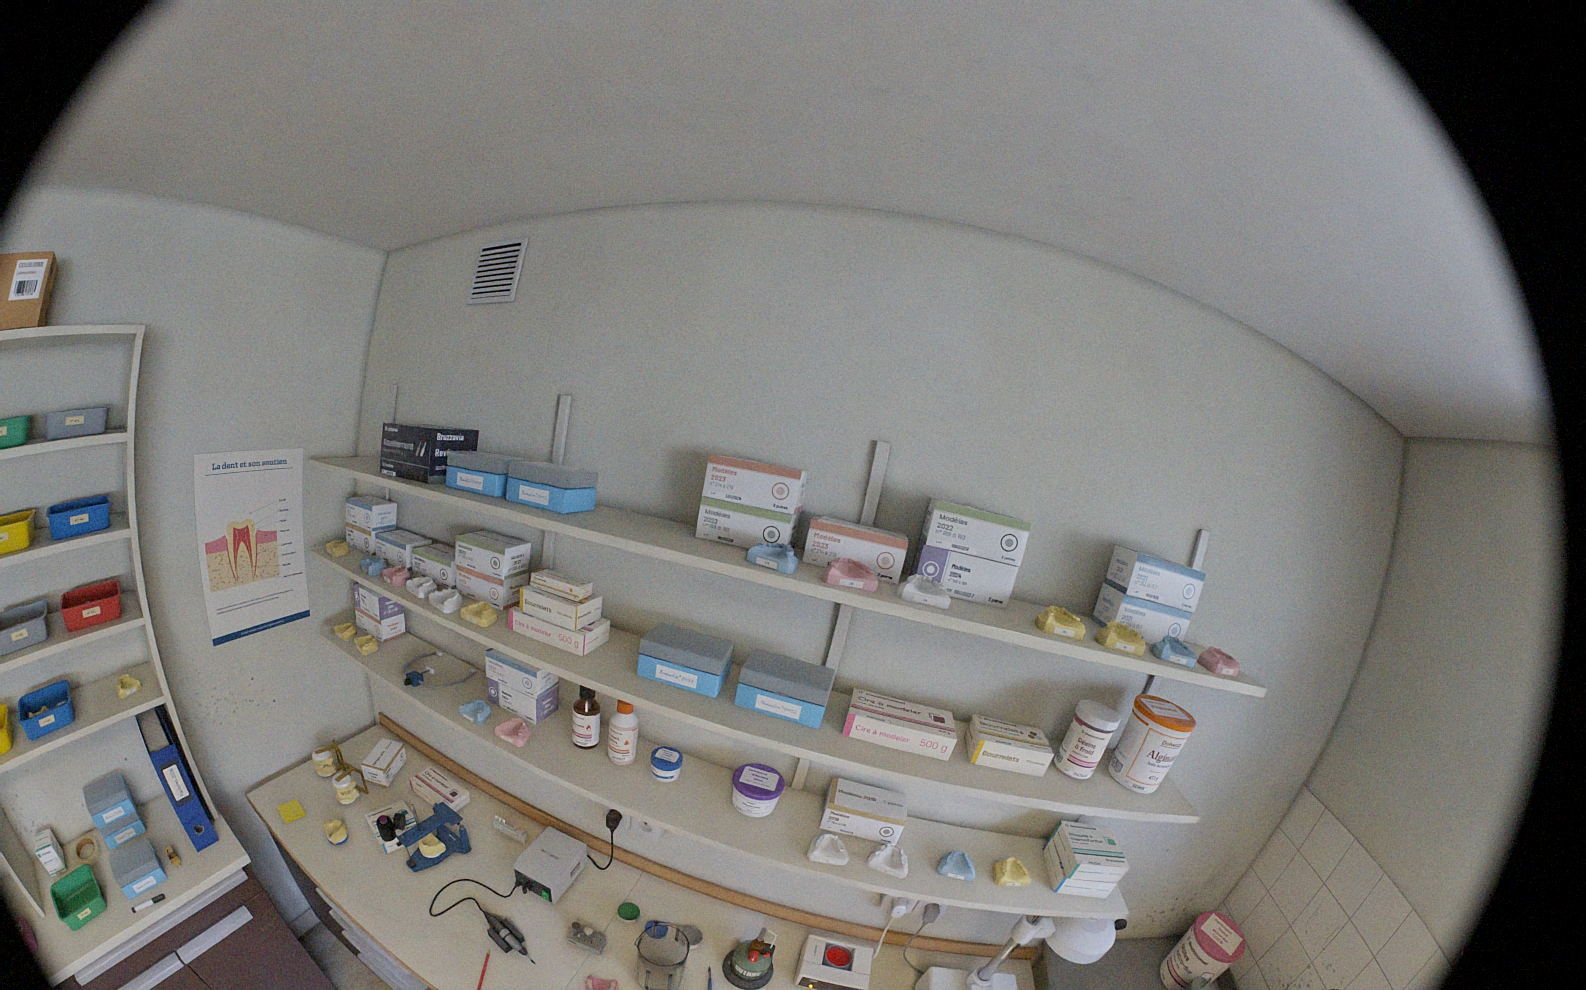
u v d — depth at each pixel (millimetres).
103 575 420
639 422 910
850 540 725
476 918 826
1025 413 719
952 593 697
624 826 1073
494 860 1021
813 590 634
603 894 1019
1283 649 606
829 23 294
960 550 683
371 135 449
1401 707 332
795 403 824
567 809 1175
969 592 690
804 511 855
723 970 852
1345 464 488
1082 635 576
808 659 903
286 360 855
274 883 874
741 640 933
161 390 511
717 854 1061
